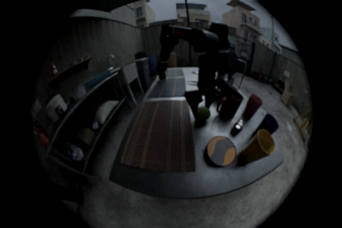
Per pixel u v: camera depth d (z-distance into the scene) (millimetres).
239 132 216
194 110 263
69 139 516
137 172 183
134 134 280
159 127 294
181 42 2621
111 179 157
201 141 239
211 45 155
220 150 188
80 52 498
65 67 339
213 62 157
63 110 326
